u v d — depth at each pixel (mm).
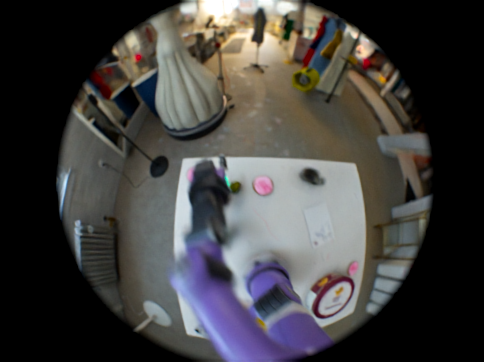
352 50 676
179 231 400
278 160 492
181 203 433
